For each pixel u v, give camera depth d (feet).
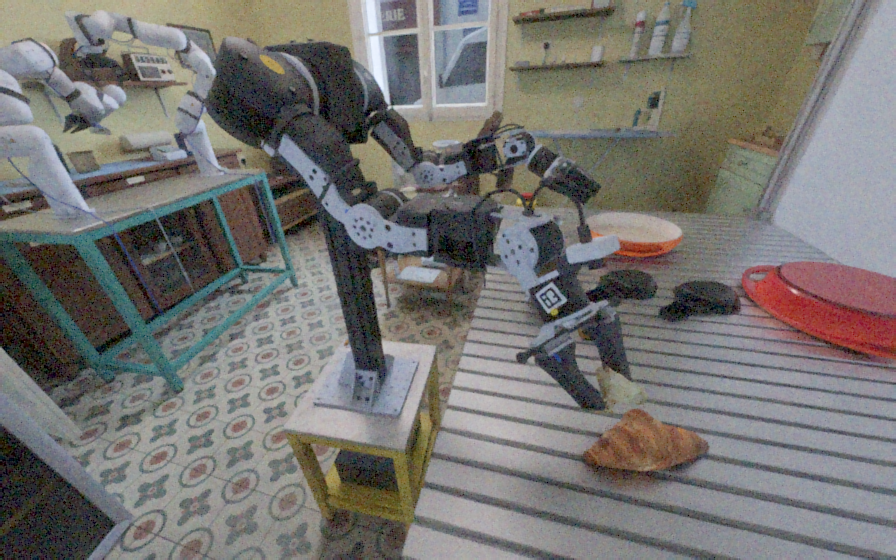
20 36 5.315
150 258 6.443
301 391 5.043
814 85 3.092
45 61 4.017
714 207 6.451
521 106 8.619
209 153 5.967
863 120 2.682
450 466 1.388
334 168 1.403
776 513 1.190
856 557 1.073
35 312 4.838
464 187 6.996
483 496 1.288
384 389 2.935
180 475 3.979
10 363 3.787
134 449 4.306
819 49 5.268
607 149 8.065
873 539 1.113
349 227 1.463
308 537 3.363
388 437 2.560
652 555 1.099
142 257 6.307
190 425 4.591
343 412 2.780
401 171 9.916
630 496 1.262
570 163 2.355
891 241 2.380
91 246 3.866
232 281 8.218
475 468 1.376
